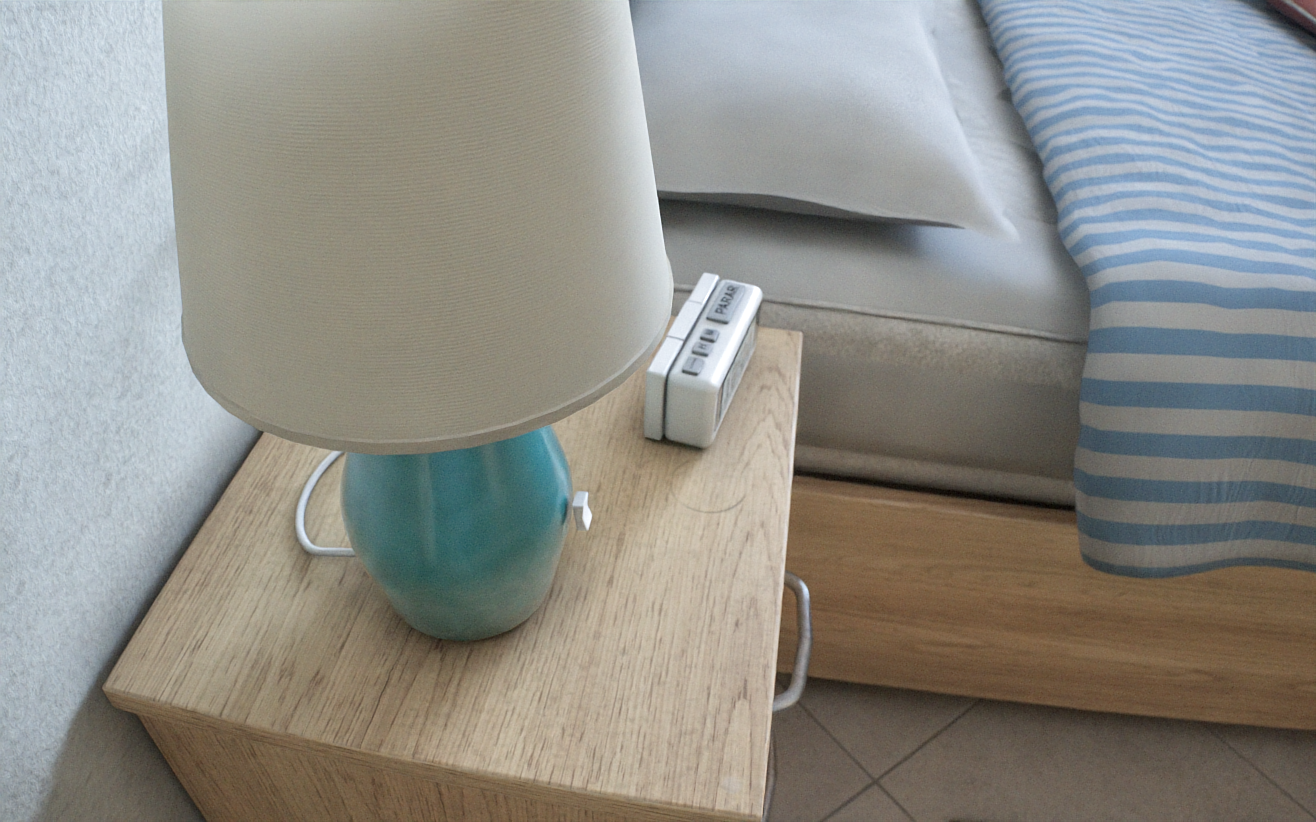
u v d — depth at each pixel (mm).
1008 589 996
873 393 888
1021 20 1297
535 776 480
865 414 904
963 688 1119
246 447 666
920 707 1180
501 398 355
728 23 981
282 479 630
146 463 545
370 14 274
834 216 879
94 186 463
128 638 543
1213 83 1151
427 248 317
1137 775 1108
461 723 501
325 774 541
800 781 1098
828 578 1025
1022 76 1152
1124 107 1029
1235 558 787
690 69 898
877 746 1136
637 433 681
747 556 599
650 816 482
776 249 871
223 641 530
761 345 765
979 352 846
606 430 682
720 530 615
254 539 589
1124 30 1271
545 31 303
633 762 489
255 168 303
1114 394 758
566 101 320
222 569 570
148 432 544
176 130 323
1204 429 739
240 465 660
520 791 486
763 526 619
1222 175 927
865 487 955
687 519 621
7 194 401
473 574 478
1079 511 817
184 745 553
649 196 388
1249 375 733
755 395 718
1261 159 973
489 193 316
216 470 628
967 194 836
